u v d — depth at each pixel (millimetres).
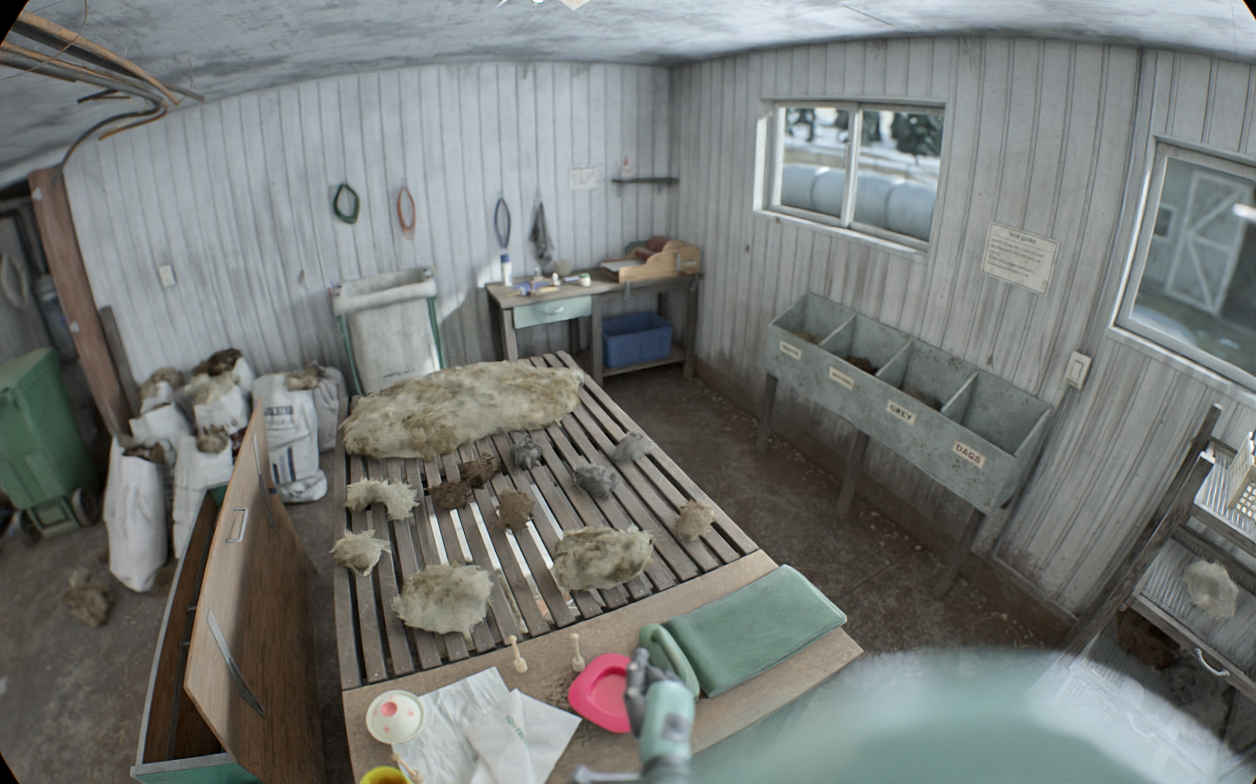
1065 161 1199
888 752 57
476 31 1802
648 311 3910
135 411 2267
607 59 2761
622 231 3500
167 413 2020
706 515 1183
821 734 62
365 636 871
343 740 1299
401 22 1470
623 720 674
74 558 1711
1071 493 1443
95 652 1288
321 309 2769
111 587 1624
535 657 868
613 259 3276
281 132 2182
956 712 61
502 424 1535
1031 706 58
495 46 2156
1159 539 770
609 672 765
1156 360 1079
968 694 64
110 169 1702
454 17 1533
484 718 731
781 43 2059
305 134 2259
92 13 537
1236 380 875
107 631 1403
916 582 1959
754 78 2424
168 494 2110
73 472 1926
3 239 1871
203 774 682
